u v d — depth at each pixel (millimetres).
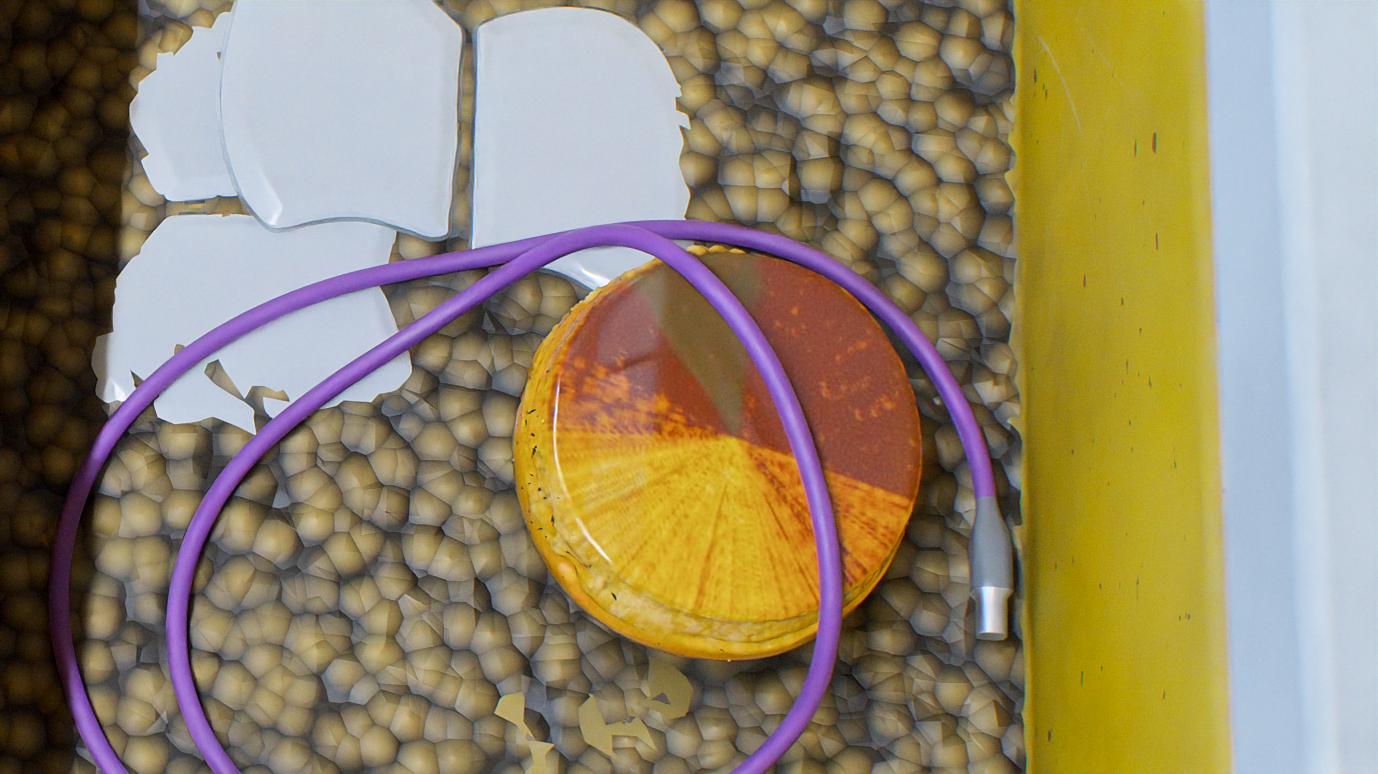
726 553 827
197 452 903
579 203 920
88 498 901
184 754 874
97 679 883
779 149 926
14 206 932
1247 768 216
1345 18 219
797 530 829
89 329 918
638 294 841
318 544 893
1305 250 214
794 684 873
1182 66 753
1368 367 211
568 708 875
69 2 952
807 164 925
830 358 840
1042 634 858
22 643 888
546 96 931
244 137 928
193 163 932
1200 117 744
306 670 881
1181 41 755
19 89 946
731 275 843
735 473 832
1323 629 206
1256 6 225
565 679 878
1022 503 886
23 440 909
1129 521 775
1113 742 777
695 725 872
